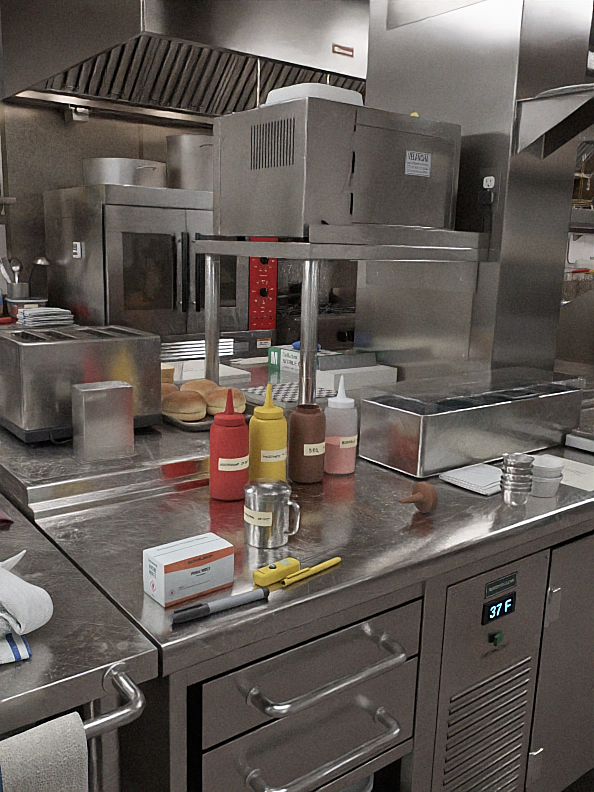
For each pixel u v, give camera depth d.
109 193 3.237
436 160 1.822
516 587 1.317
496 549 1.209
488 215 1.904
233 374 2.230
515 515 1.282
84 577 0.999
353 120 1.640
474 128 1.910
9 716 0.735
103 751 0.849
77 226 3.523
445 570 1.135
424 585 1.156
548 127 1.756
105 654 0.815
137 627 0.889
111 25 2.670
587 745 1.612
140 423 1.570
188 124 4.410
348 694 1.093
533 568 1.340
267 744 1.008
